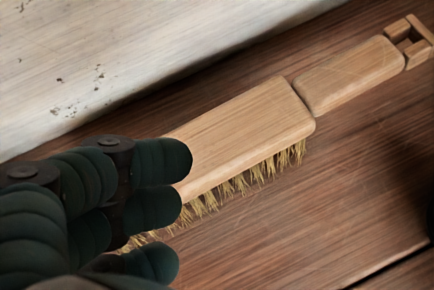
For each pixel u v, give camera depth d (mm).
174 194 145
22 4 261
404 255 298
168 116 365
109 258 144
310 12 377
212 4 323
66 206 107
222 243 316
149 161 127
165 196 143
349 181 322
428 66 352
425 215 305
